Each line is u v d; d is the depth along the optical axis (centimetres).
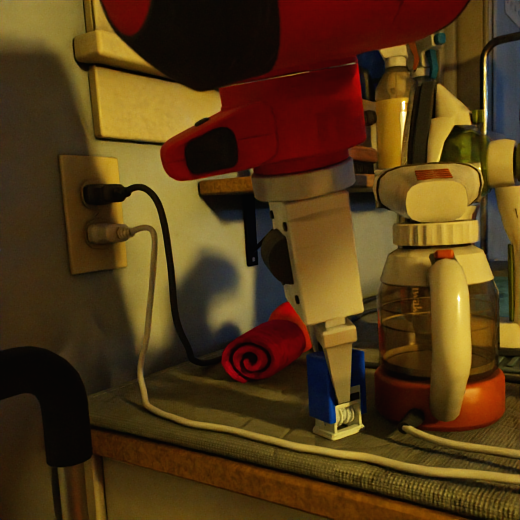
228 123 34.8
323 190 37.1
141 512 52.8
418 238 44.4
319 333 39.9
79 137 60.6
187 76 25.1
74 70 60.0
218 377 61.9
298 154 35.2
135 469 52.5
